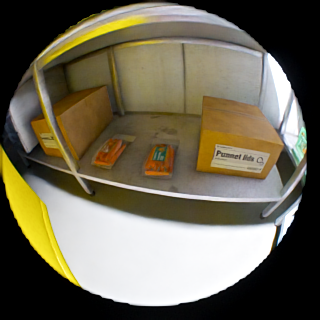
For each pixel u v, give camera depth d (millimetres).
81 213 730
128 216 719
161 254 540
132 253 550
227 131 457
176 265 485
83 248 551
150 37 644
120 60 877
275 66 525
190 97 971
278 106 729
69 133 637
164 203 769
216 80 819
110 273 452
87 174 657
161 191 560
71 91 1153
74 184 913
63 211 731
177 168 643
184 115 1083
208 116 549
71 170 671
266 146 413
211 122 509
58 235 588
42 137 694
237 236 538
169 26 359
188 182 577
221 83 821
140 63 873
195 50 711
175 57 787
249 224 569
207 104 653
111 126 1008
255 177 527
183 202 761
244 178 548
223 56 675
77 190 870
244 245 483
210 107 621
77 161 740
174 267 478
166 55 791
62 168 704
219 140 479
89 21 169
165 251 551
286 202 575
